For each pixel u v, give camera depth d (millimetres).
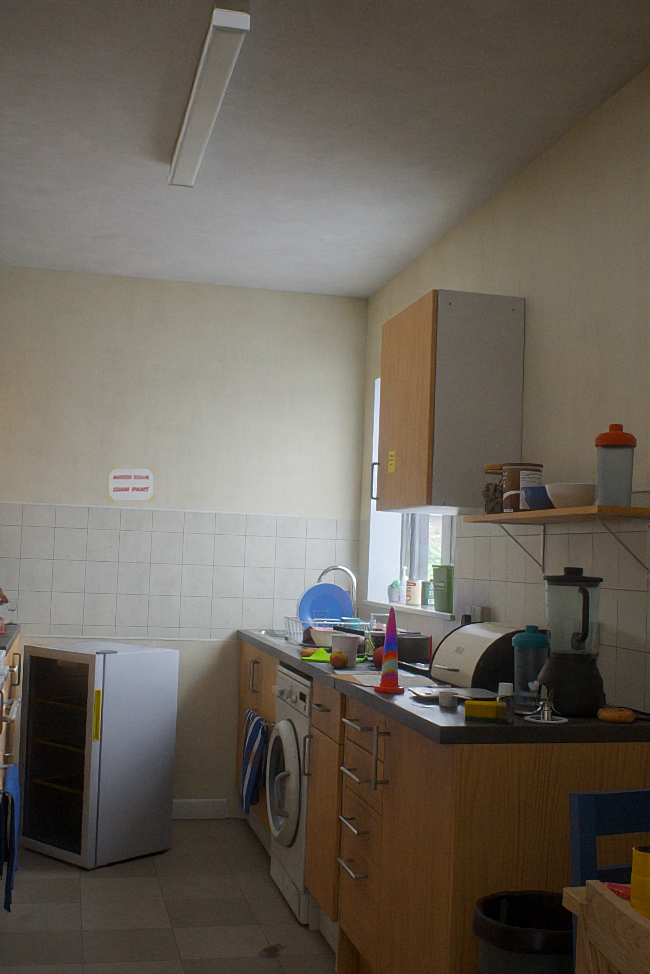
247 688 5043
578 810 1950
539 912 2335
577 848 1944
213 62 2768
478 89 3038
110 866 4337
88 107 3259
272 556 5369
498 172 3685
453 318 3515
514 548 3563
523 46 2769
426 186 3855
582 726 2476
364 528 5391
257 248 4720
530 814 2434
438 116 3238
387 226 4339
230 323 5383
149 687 4512
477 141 3419
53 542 5128
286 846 3983
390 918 2803
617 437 2617
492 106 3149
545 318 3416
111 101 3210
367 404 5457
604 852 2472
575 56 2810
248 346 5398
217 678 5274
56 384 5170
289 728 3942
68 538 5145
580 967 1742
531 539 3436
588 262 3140
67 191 4043
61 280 5201
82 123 3385
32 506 5114
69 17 2698
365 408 5491
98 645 4722
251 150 3571
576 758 2468
